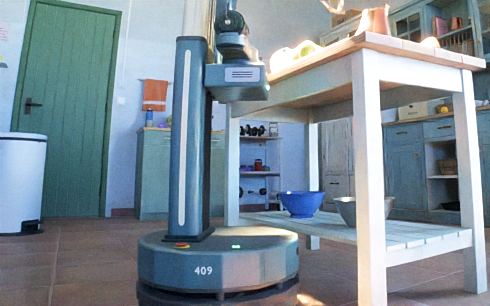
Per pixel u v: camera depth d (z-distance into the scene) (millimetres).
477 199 1364
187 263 986
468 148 1395
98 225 2922
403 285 1437
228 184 1978
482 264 1316
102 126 3603
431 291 1345
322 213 2009
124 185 3606
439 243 1230
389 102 1817
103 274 1555
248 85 1272
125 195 3592
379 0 4628
